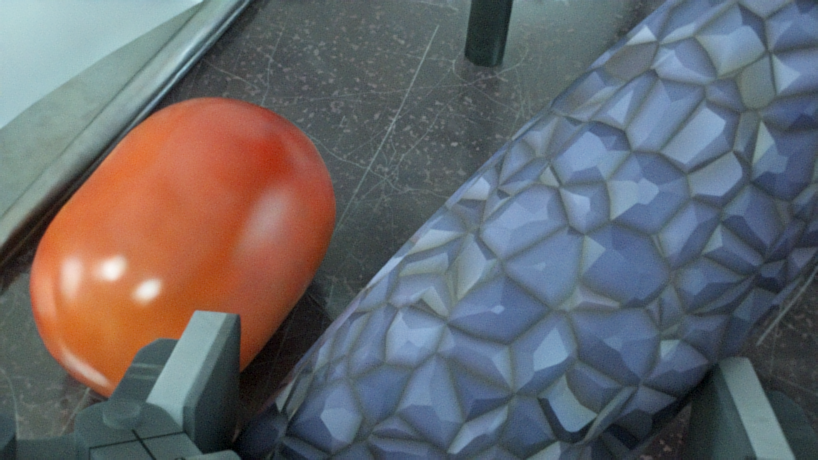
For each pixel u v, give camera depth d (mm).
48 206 337
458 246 199
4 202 340
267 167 292
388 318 199
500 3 363
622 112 197
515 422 190
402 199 352
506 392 190
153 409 177
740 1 199
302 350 323
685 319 193
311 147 306
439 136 366
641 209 191
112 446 166
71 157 343
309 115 368
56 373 315
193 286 279
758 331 333
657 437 314
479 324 191
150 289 277
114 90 365
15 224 330
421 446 191
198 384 187
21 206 333
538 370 189
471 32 375
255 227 288
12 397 311
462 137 366
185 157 289
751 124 192
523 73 381
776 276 199
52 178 339
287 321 327
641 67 201
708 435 202
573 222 192
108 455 164
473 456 190
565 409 191
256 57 380
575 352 189
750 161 191
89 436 168
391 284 204
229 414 212
